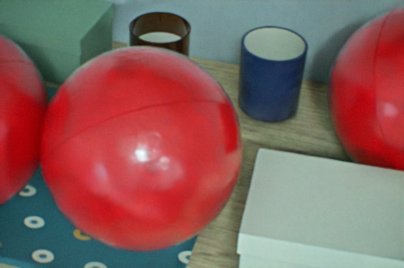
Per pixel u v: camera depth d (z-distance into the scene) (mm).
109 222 725
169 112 709
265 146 970
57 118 736
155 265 811
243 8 1076
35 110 783
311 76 1106
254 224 741
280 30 1010
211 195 737
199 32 1118
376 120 816
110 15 1076
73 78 754
